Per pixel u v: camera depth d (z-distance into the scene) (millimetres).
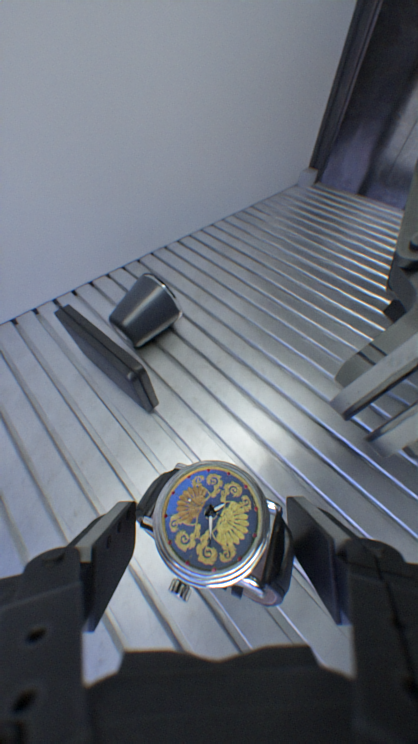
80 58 282
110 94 320
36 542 241
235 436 302
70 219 379
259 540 77
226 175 534
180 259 512
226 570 71
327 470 281
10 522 257
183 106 389
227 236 564
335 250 536
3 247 343
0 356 368
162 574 228
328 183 895
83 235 407
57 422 311
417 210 70
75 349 376
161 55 331
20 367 357
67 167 337
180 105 385
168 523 85
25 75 262
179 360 366
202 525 84
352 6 485
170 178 450
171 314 355
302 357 376
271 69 452
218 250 533
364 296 451
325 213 632
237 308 430
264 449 295
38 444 295
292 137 600
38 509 257
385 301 445
